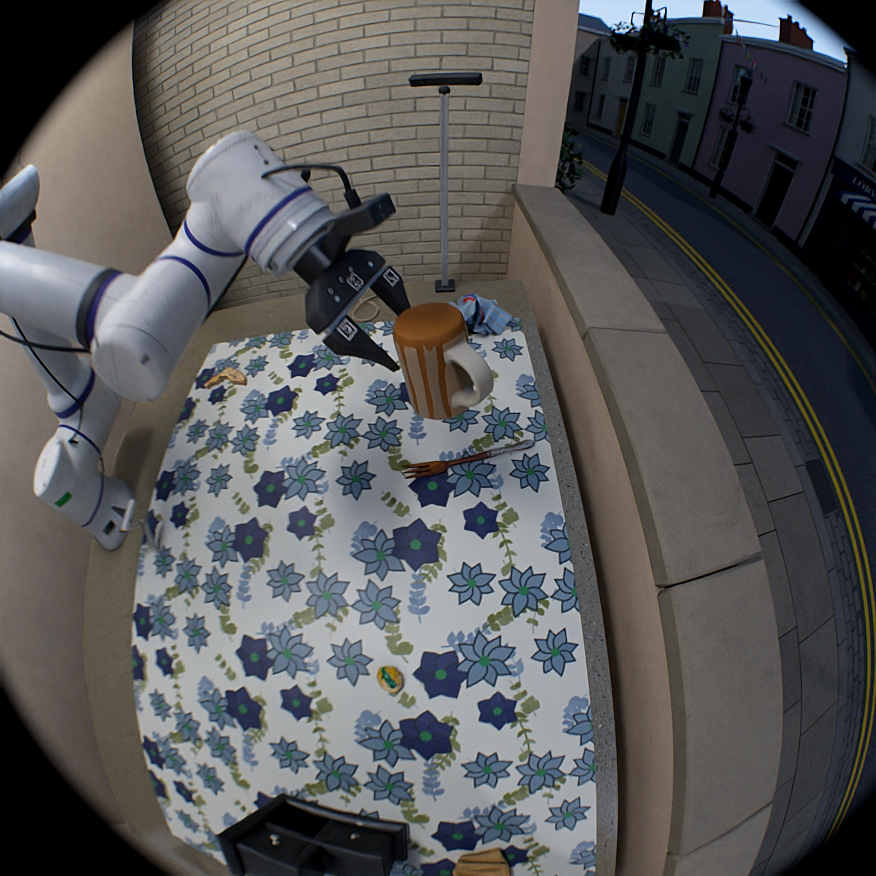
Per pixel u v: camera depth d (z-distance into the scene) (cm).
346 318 32.5
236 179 20.2
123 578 44.5
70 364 32.5
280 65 65.5
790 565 132.3
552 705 43.1
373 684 43.9
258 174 21.2
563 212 120.2
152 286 19.4
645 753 42.7
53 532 41.8
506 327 89.7
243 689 39.2
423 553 57.1
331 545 56.6
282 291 180.6
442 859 23.5
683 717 33.6
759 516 150.2
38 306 9.8
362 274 33.9
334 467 65.2
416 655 47.4
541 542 59.0
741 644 38.1
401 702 42.6
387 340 85.3
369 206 23.6
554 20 61.3
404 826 27.5
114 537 46.7
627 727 52.7
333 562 54.9
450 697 43.7
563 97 99.0
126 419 88.2
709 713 32.2
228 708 36.2
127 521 41.9
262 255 26.1
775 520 148.6
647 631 53.8
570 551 58.3
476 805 31.9
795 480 163.4
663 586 48.2
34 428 37.0
